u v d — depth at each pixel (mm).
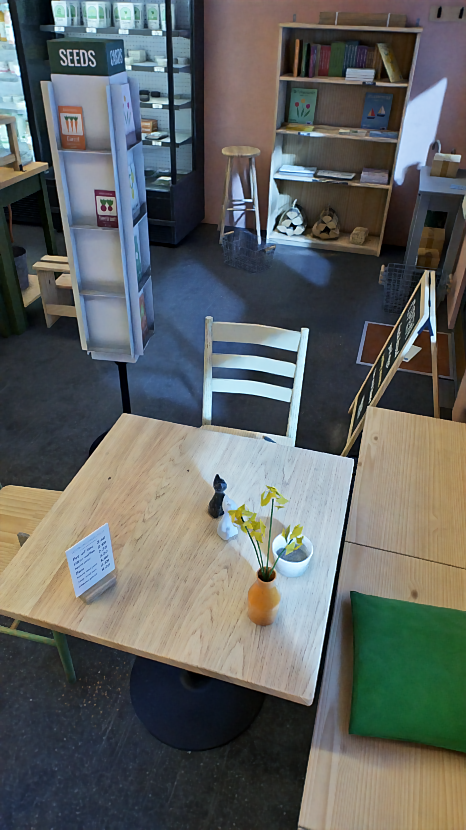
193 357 3408
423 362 3414
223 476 1483
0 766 1583
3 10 4789
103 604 1163
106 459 1527
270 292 4191
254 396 3088
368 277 4463
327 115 4613
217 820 1491
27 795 1527
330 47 4221
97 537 1118
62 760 1599
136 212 2032
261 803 1525
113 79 1711
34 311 3851
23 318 3580
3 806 1505
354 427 2621
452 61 4189
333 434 2833
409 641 1340
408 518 1771
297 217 4889
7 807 1504
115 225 1932
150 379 3201
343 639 1430
